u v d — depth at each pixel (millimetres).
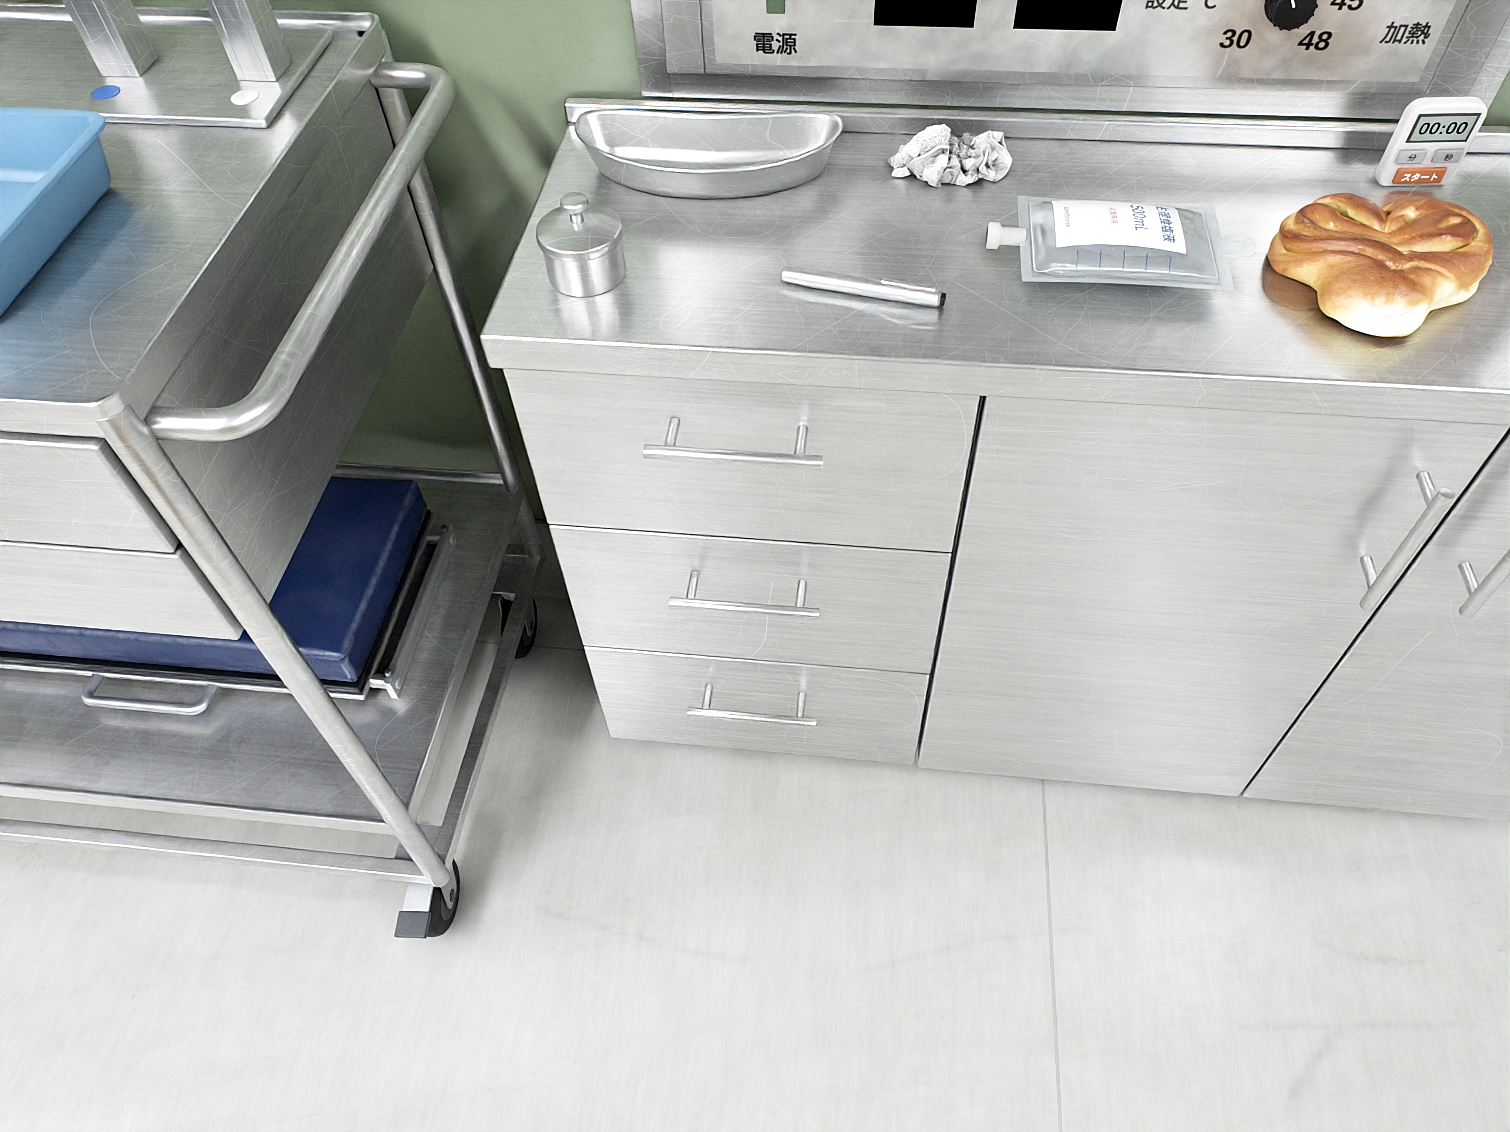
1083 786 1449
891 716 1266
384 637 1243
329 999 1307
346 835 1439
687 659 1218
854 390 864
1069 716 1219
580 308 855
